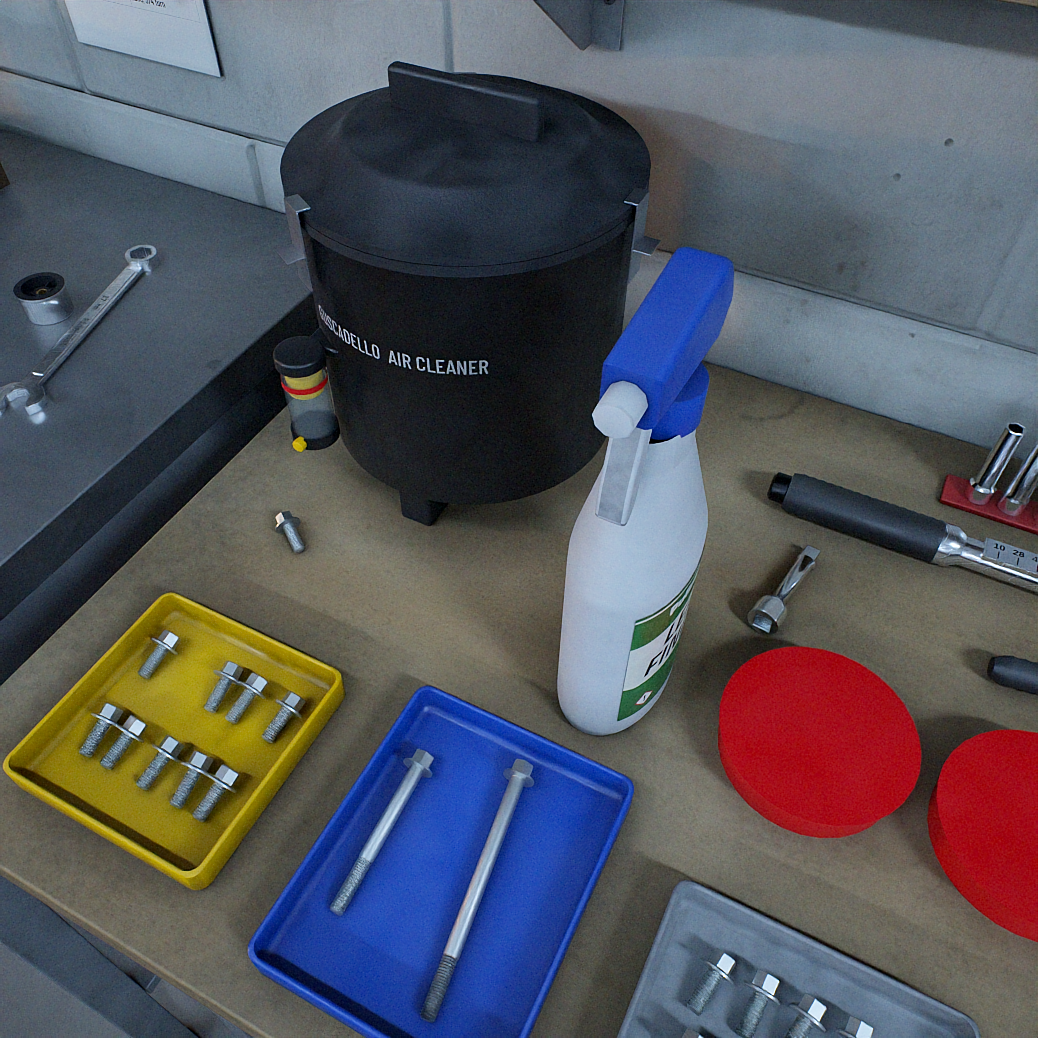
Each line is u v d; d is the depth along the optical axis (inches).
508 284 17.56
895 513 22.75
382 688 20.53
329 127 19.75
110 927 17.05
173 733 19.58
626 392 12.11
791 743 18.66
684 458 15.06
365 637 21.44
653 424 12.65
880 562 23.09
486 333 18.34
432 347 18.63
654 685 19.04
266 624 21.67
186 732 19.60
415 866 17.72
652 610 16.35
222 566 22.84
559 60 24.19
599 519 15.58
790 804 17.78
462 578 22.64
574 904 17.24
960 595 22.41
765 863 17.95
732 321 27.22
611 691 18.13
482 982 16.34
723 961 16.07
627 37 22.95
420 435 20.66
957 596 22.39
